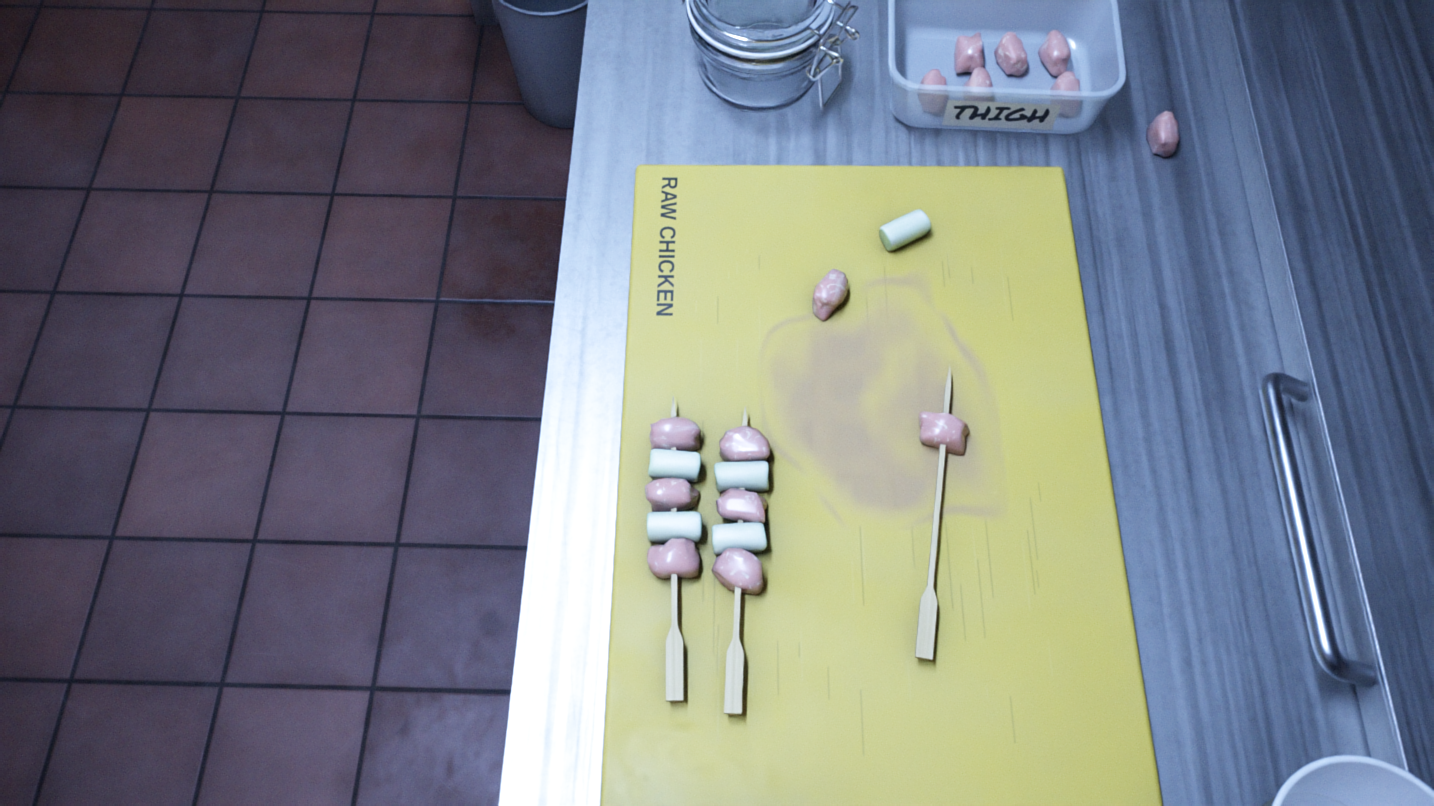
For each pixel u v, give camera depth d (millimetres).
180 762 1462
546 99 1862
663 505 646
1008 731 600
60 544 1596
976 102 763
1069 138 796
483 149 1908
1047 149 792
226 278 1794
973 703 607
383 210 1852
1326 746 610
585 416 701
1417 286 702
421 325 1754
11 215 1851
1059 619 627
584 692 624
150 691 1503
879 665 616
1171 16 847
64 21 2042
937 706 606
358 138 1920
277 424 1679
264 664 1519
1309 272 707
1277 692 623
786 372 697
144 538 1600
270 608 1553
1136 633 638
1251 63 784
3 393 1704
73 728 1483
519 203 1857
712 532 634
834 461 670
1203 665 630
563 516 671
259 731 1479
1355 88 773
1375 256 712
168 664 1519
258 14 2048
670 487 644
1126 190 776
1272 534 664
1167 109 807
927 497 660
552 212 1849
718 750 597
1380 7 807
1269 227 735
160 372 1719
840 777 590
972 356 701
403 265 1804
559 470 684
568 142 1914
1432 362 678
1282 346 713
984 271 730
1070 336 708
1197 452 688
